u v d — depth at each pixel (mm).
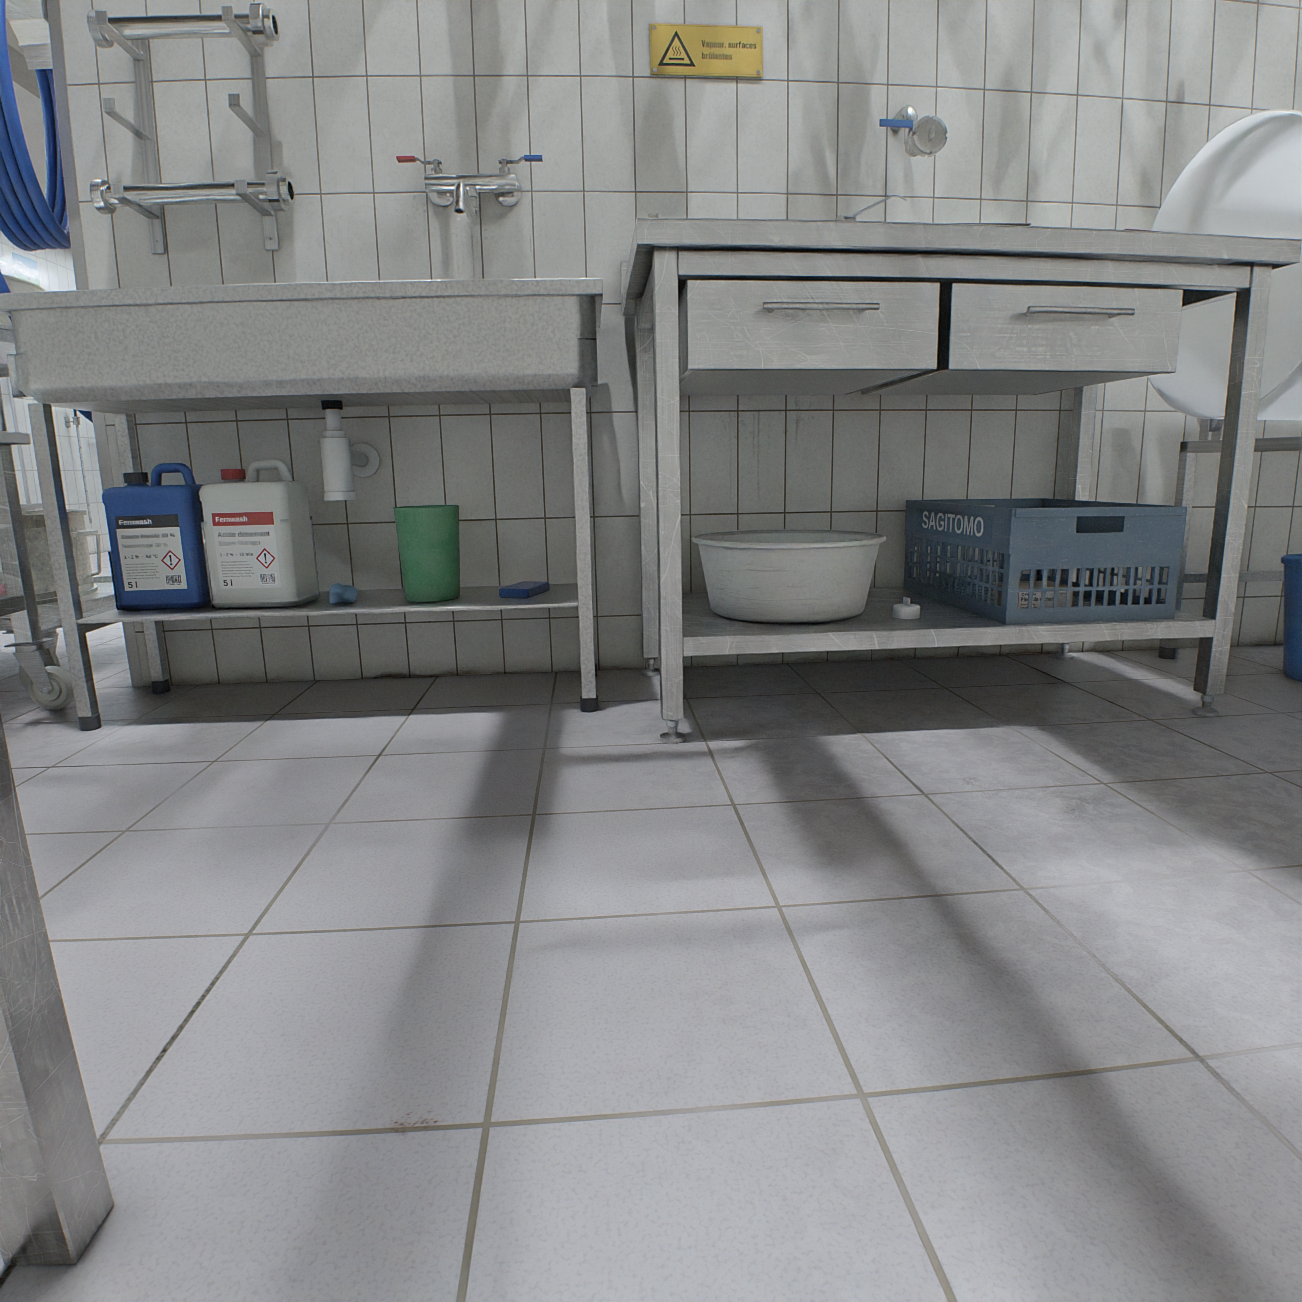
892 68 1837
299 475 1926
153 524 1663
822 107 1844
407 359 1538
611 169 1838
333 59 1739
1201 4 1855
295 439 1907
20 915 470
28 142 4153
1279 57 1895
